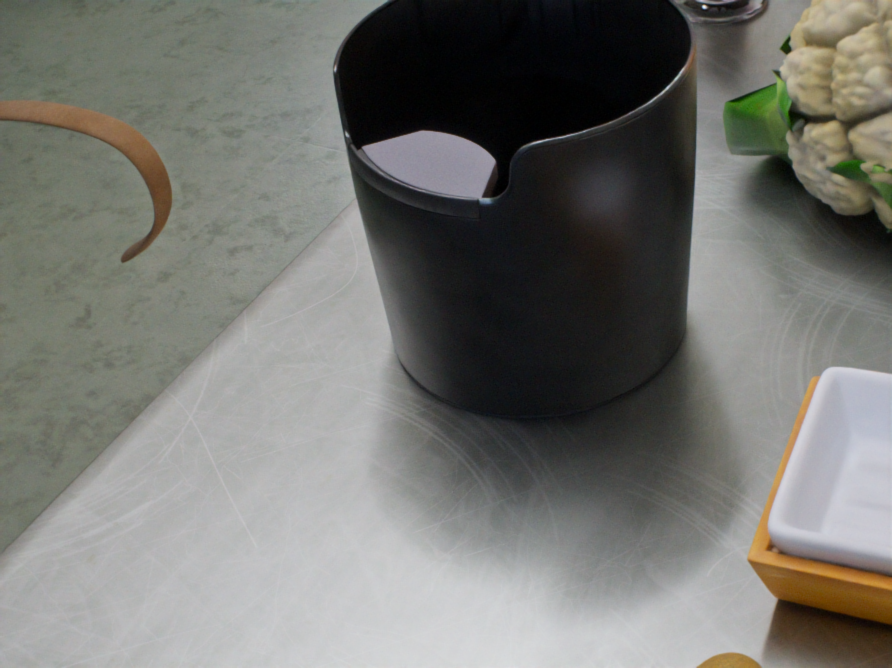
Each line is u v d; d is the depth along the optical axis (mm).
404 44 873
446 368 843
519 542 783
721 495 792
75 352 2352
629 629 735
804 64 901
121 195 2654
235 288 2429
